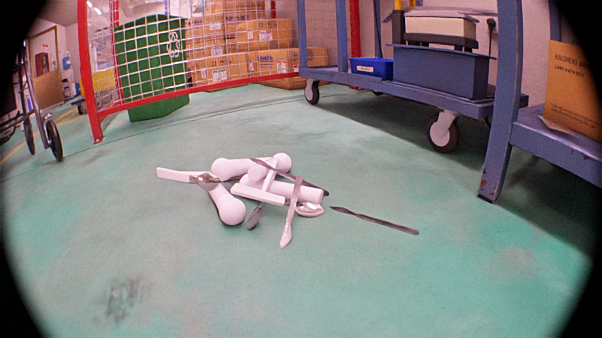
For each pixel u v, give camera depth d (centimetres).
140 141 86.2
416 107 108.8
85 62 78.5
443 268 30.4
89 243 36.1
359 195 48.1
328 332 24.3
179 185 54.6
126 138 92.1
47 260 30.3
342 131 80.8
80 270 30.0
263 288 30.3
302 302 28.2
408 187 49.5
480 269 28.9
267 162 48.6
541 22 53.8
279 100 127.6
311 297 28.8
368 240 37.1
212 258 35.0
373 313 26.0
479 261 30.2
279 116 100.0
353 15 130.3
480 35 79.9
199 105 133.9
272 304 28.1
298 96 134.5
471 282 27.3
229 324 25.4
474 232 35.7
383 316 25.4
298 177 47.4
